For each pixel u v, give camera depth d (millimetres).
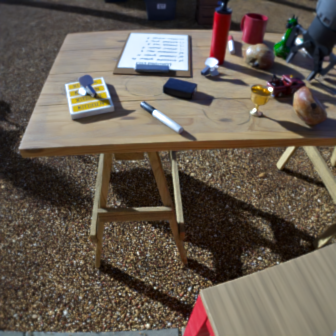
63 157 1645
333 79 866
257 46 854
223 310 390
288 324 375
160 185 810
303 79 848
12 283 1138
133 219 899
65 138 629
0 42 2812
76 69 841
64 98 735
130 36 1001
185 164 1637
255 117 700
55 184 1518
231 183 1558
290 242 1314
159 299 1131
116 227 1350
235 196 1499
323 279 420
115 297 1132
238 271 1218
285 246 1306
